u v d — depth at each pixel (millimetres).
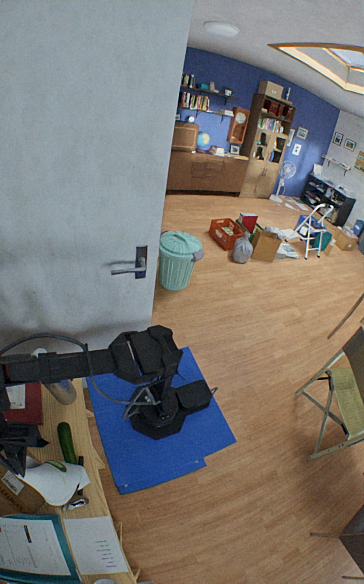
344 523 747
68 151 518
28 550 284
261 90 3002
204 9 1050
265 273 2629
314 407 1486
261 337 1949
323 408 1269
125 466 592
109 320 1027
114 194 651
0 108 363
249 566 633
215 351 1797
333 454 1188
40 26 250
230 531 839
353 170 3861
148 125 539
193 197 3944
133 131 539
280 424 1387
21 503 407
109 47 357
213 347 1822
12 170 489
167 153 613
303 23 827
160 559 683
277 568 589
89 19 282
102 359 390
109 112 483
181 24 347
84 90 421
